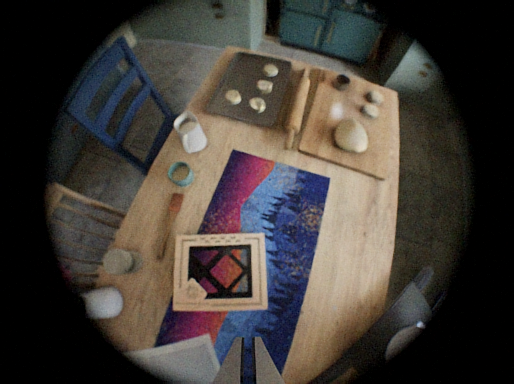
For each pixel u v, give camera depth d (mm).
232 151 660
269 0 1732
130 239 547
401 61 1437
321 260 547
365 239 571
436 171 1549
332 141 663
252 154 660
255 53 847
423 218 1394
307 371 442
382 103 741
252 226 574
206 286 513
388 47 1721
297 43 1893
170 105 1685
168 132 1049
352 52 1782
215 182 619
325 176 639
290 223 581
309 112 707
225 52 845
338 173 645
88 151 1508
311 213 594
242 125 700
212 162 644
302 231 574
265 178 629
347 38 1670
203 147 659
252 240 539
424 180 1511
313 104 719
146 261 528
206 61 1905
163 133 1046
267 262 540
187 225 569
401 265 1268
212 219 577
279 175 635
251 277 512
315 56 1993
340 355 458
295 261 544
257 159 653
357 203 611
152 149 1009
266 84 738
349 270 539
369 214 599
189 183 602
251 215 585
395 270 1256
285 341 470
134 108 828
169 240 552
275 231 571
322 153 645
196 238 534
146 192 600
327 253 554
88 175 1425
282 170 641
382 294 516
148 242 547
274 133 692
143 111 1657
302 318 492
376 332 448
